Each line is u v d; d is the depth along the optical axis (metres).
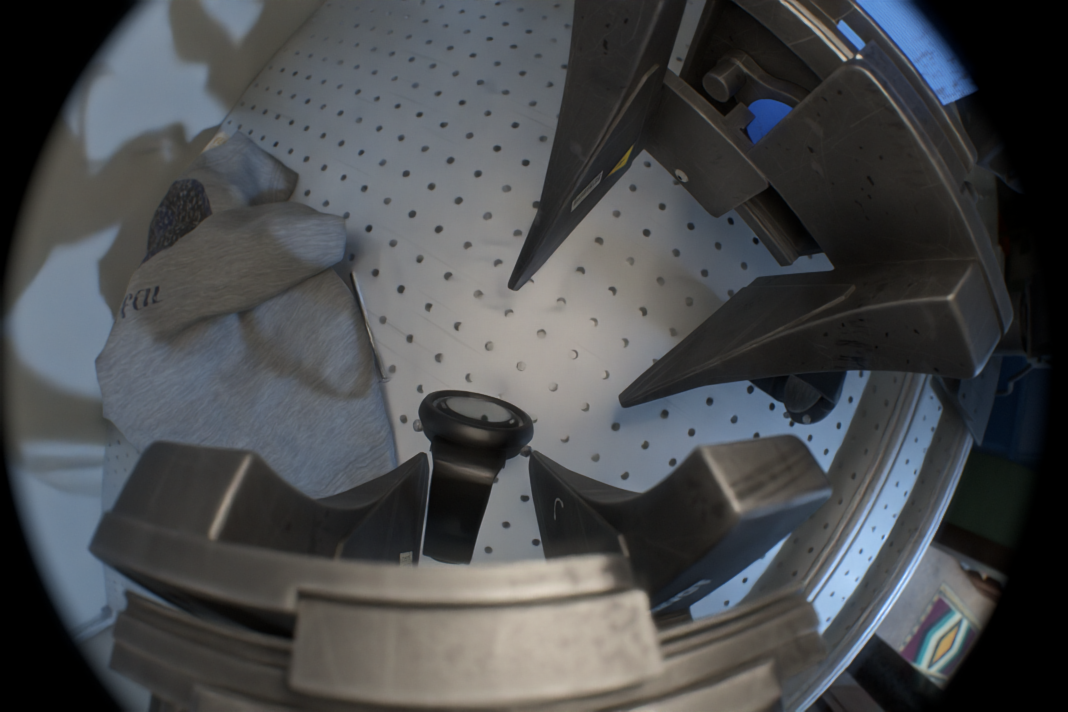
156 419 0.150
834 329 0.063
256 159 0.218
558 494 0.100
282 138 0.247
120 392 0.131
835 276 0.072
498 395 0.249
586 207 0.122
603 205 0.236
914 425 0.204
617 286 0.236
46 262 0.130
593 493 0.083
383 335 0.243
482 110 0.239
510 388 0.240
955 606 1.015
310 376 0.212
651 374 0.131
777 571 0.232
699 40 0.063
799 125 0.051
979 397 0.183
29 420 0.143
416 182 0.241
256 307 0.205
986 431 0.506
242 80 0.236
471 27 0.238
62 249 0.143
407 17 0.244
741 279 0.232
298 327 0.214
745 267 0.234
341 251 0.215
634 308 0.236
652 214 0.234
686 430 0.235
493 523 0.242
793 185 0.068
